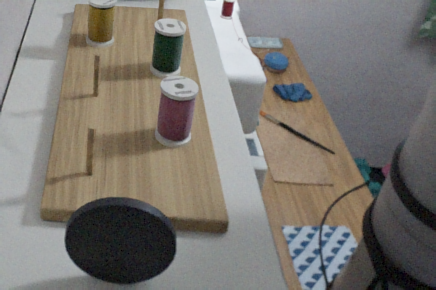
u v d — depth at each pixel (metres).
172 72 0.498
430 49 1.754
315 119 1.385
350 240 1.059
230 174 0.409
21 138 0.437
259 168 1.103
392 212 0.445
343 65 1.801
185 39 0.558
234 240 0.357
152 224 0.300
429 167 0.386
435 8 1.616
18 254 0.342
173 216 0.358
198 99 0.470
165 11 0.611
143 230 0.302
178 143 0.415
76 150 0.409
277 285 0.329
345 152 1.280
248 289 0.326
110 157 0.404
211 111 0.475
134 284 0.327
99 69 0.456
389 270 0.455
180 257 0.344
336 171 1.224
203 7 0.649
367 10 1.705
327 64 1.803
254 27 1.757
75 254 0.317
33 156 0.419
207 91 0.501
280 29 1.754
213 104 0.484
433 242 0.414
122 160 0.402
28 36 0.577
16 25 0.540
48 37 0.576
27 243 0.350
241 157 0.426
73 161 0.399
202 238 0.358
